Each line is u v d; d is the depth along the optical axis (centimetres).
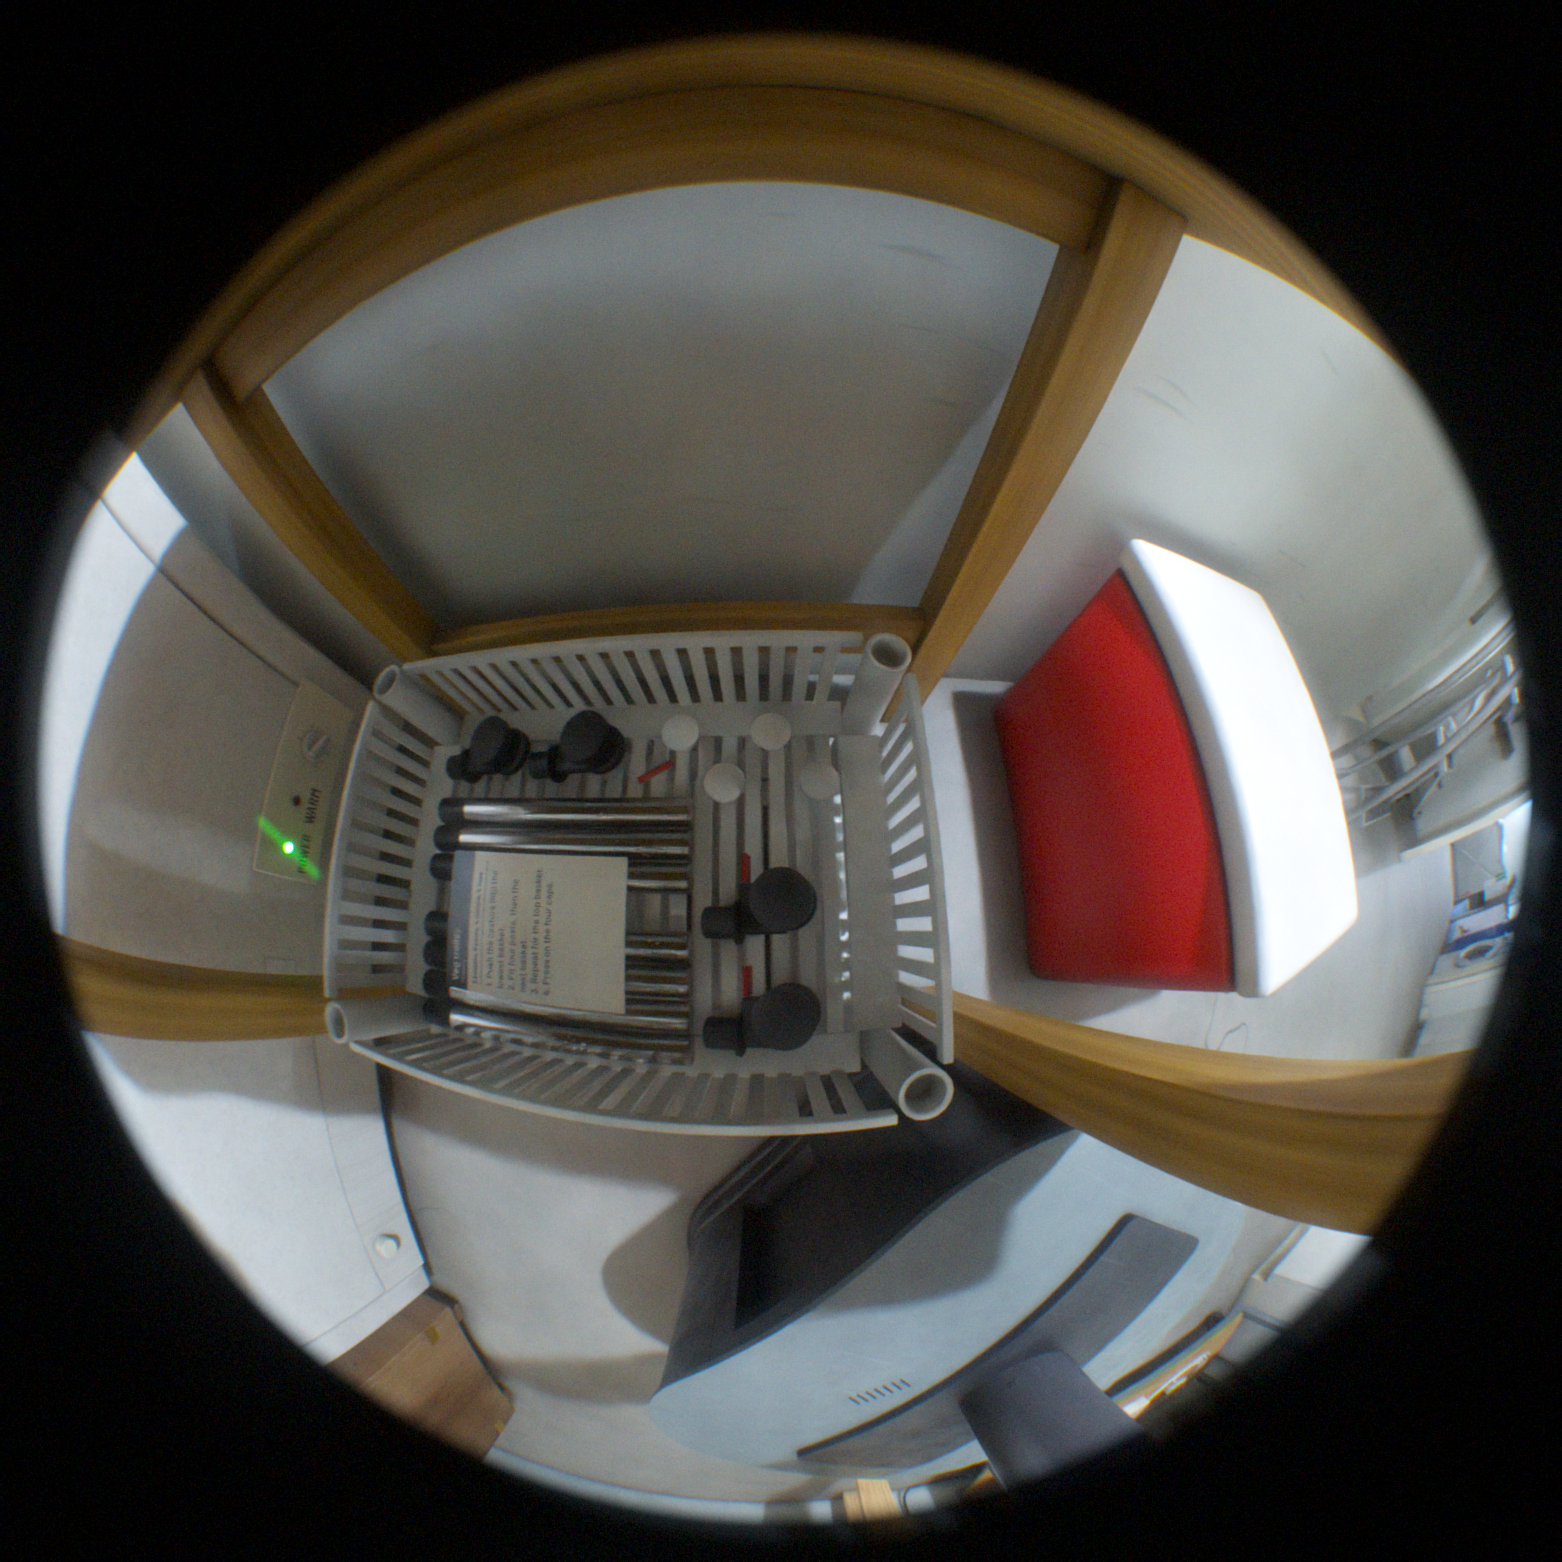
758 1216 29.2
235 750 20.6
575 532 33.6
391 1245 18.3
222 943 16.2
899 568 40.3
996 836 52.8
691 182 6.3
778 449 27.7
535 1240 30.9
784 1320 12.3
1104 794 35.6
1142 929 29.1
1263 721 21.8
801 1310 12.6
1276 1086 5.8
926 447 26.9
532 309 13.9
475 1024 23.2
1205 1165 6.6
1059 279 9.8
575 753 28.5
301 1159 14.8
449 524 29.1
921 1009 39.9
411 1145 33.3
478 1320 20.3
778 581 42.2
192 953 11.9
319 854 32.7
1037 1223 14.1
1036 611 45.0
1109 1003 45.2
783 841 30.9
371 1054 15.6
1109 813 34.9
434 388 16.6
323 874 33.2
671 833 28.8
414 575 33.6
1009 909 49.7
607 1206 34.7
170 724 11.6
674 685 31.0
